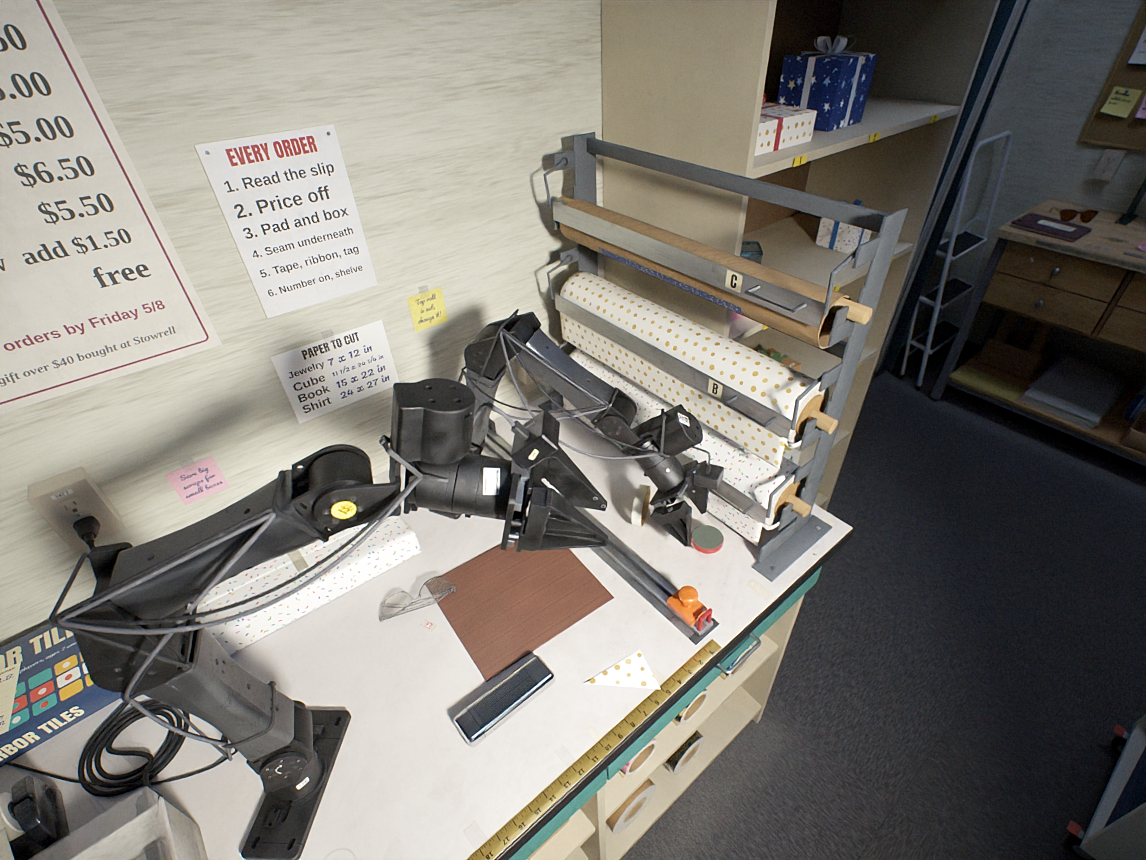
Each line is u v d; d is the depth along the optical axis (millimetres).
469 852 739
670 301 1314
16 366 800
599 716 871
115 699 898
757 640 1091
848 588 2126
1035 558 2219
